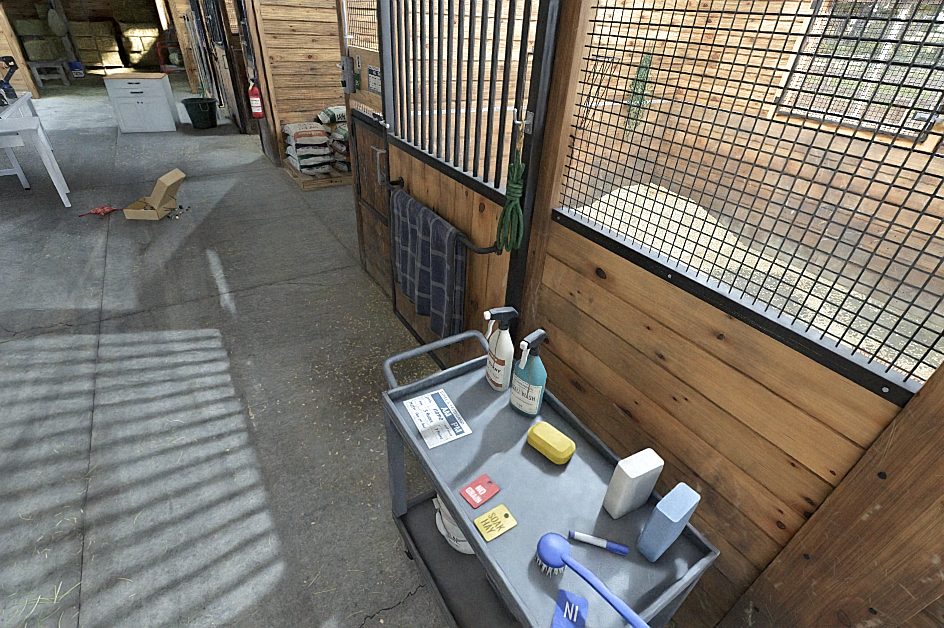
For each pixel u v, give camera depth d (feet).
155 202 13.751
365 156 9.748
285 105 18.043
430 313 7.641
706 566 3.198
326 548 5.794
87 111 26.607
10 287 10.415
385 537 5.963
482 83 5.340
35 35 35.682
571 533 3.355
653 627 3.890
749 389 3.733
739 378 3.784
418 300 7.552
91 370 8.268
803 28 11.997
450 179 6.472
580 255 5.018
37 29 38.084
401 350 9.284
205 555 5.625
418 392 4.592
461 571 5.054
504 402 4.542
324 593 5.342
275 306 10.370
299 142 16.502
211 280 11.173
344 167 17.673
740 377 3.774
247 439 7.172
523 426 4.287
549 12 4.110
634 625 2.691
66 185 15.447
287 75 17.548
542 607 2.965
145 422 7.332
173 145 21.265
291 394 8.059
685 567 3.237
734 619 4.427
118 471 6.543
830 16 2.690
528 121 4.684
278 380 8.339
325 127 18.343
